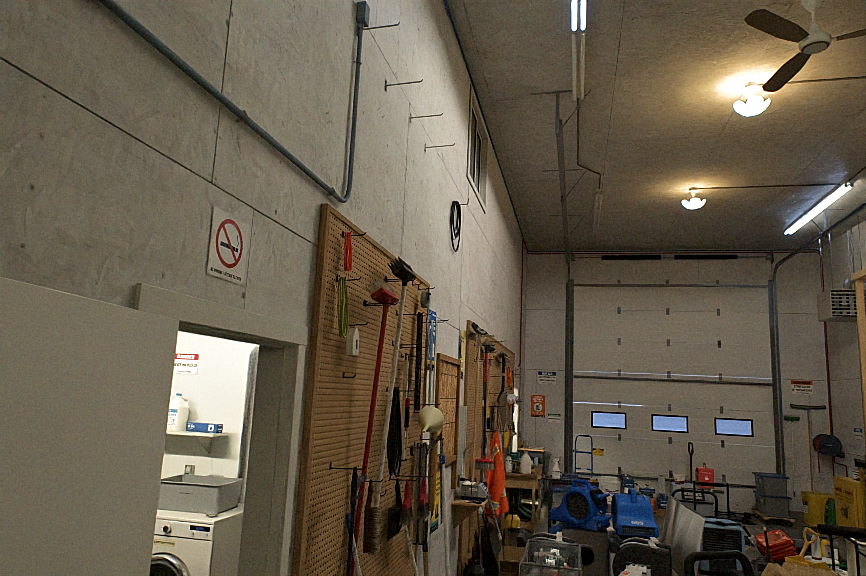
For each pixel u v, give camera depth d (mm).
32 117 1198
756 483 10771
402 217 3715
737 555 3304
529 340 12508
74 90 1298
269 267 2118
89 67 1337
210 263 1771
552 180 8646
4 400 977
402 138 3702
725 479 11204
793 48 5237
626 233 11180
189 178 1678
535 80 5953
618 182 8603
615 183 8648
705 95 6089
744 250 11821
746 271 11785
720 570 6922
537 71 5788
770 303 11539
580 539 6595
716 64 5531
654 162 7831
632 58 5495
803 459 11030
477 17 5007
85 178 1326
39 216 1214
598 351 12104
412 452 3655
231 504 4546
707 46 5262
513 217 10103
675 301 11935
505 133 7180
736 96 6082
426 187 4295
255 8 2015
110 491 1259
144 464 1381
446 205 4952
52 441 1087
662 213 9909
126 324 1295
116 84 1415
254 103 2012
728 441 11303
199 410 5114
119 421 1282
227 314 1837
